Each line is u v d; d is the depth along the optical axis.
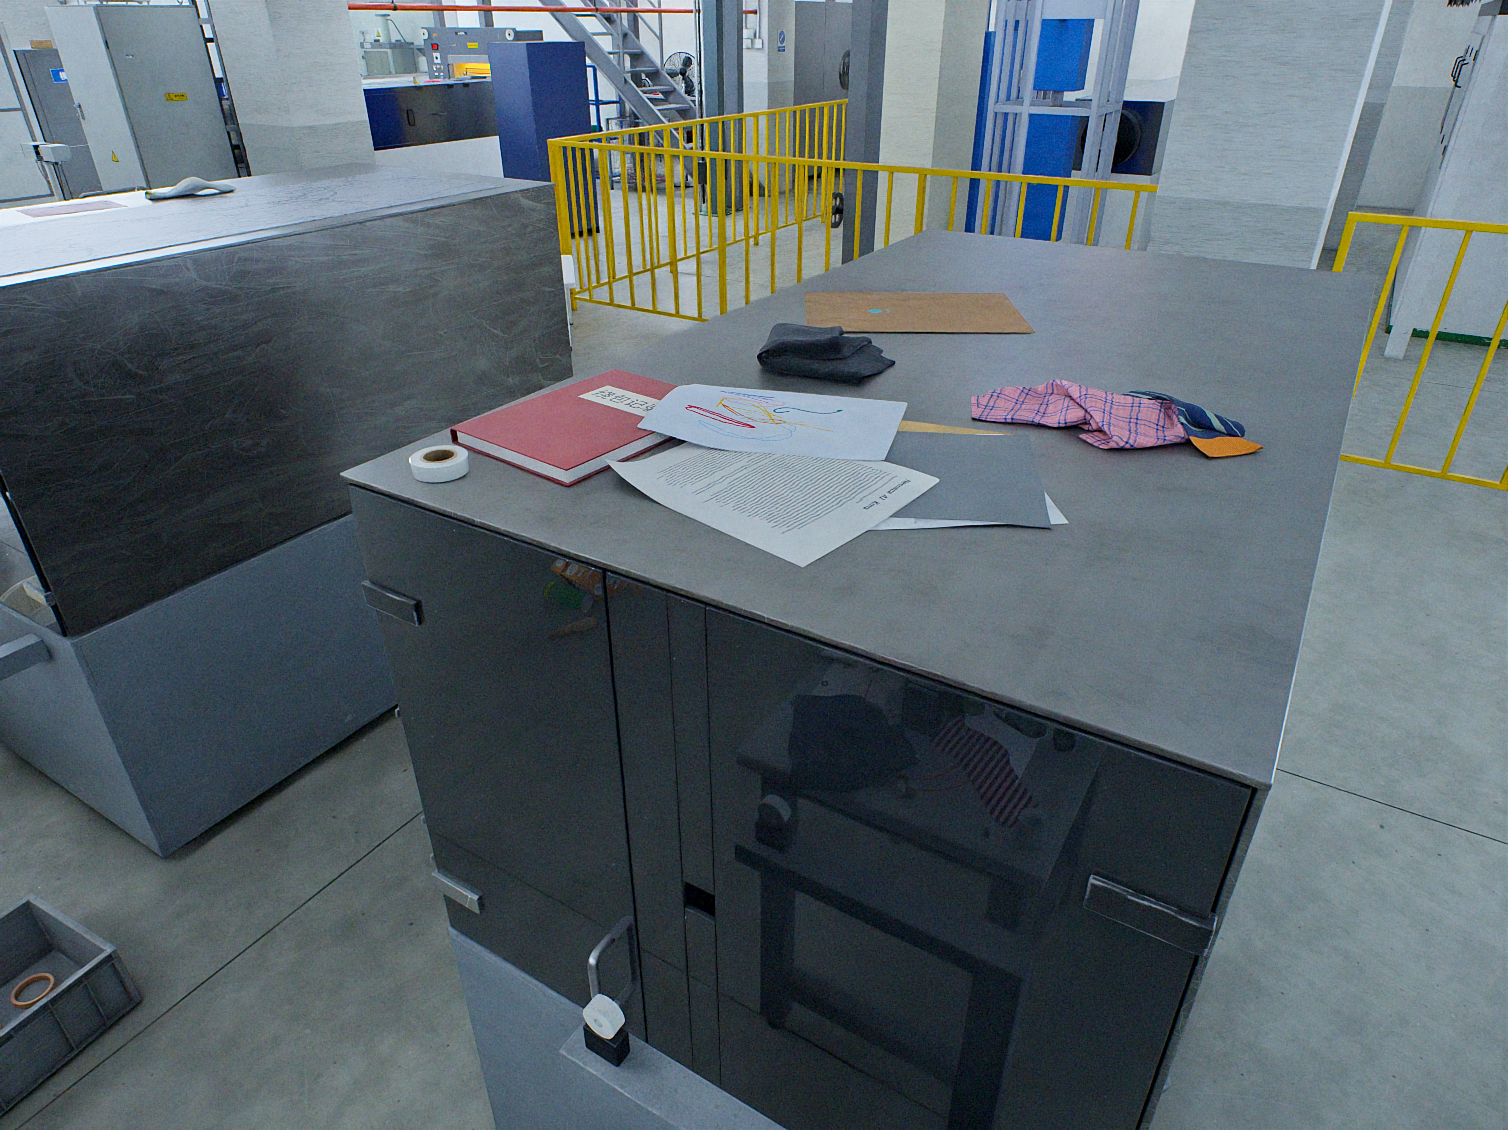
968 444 1.050
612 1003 0.866
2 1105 1.787
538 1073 1.406
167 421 2.032
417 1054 1.898
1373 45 3.202
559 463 0.977
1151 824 1.529
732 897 1.402
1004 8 5.897
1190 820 1.536
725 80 9.816
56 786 2.565
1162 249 3.800
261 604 2.339
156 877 2.292
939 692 1.431
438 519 1.130
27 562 2.274
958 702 1.420
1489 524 3.889
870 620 0.756
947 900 1.397
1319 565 3.598
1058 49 6.030
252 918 2.187
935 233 2.134
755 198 8.540
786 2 10.542
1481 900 2.227
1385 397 5.200
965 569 0.826
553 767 1.462
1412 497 4.109
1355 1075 1.858
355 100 6.516
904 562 0.837
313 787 2.560
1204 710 0.657
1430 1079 1.851
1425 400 5.158
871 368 1.275
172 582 2.133
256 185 2.773
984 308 1.572
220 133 6.821
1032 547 0.861
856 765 1.353
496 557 1.232
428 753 1.219
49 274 1.797
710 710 1.783
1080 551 0.854
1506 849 2.364
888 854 1.474
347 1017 1.969
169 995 2.014
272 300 2.161
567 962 1.306
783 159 5.444
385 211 2.390
